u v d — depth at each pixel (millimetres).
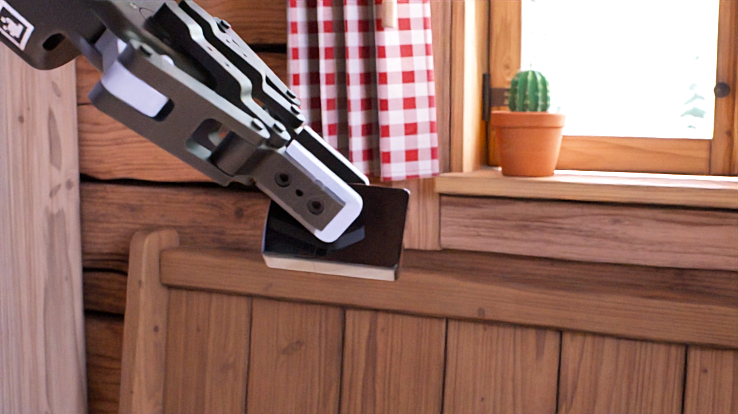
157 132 332
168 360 1381
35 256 1404
